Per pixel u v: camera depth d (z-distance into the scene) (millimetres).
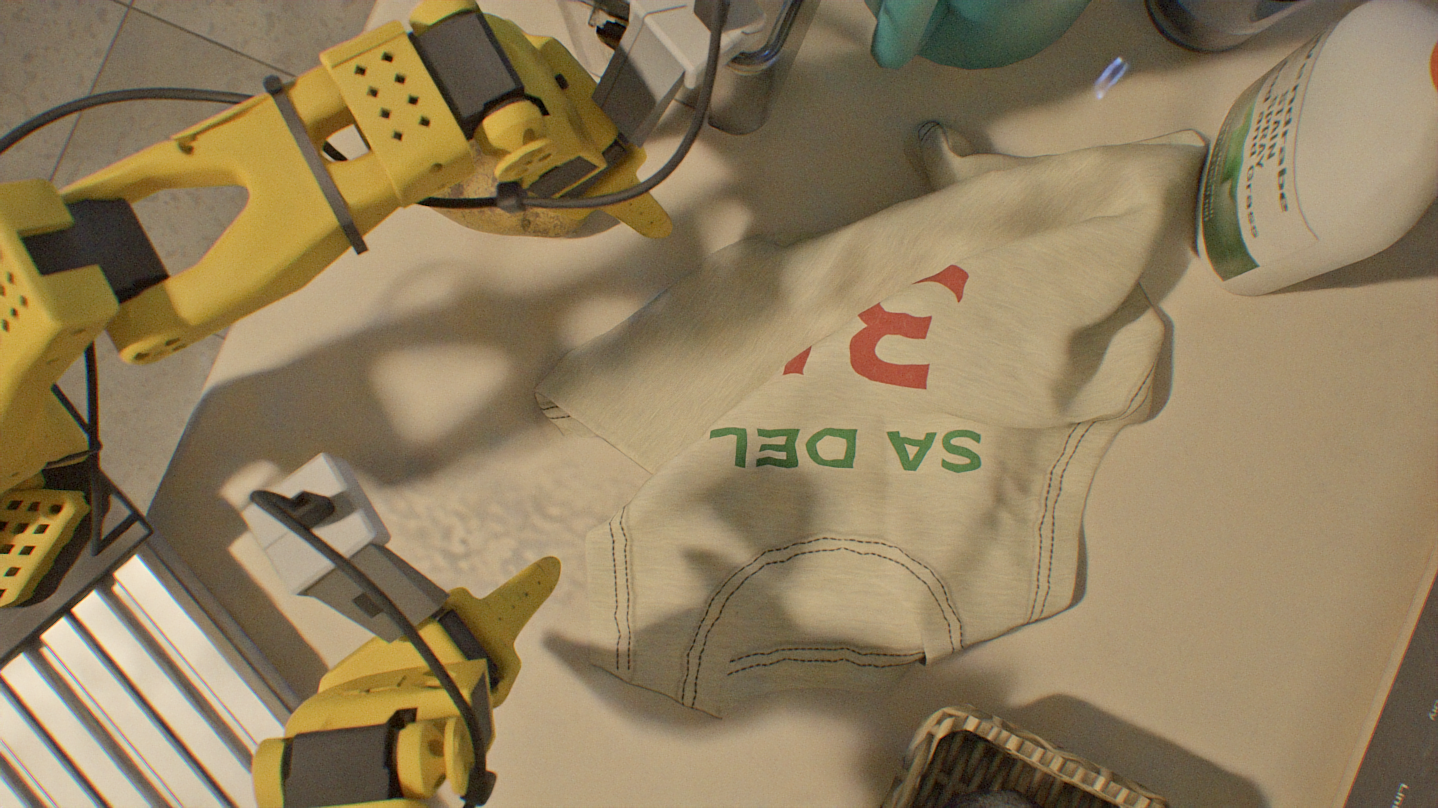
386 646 513
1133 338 667
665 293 670
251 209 460
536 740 668
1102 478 674
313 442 676
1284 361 677
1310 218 554
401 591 495
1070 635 670
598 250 681
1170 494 674
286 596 672
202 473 675
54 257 436
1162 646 669
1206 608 670
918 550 649
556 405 659
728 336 670
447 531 673
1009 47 646
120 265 451
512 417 676
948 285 646
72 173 1609
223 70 1616
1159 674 669
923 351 647
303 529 435
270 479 675
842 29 687
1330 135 536
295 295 680
